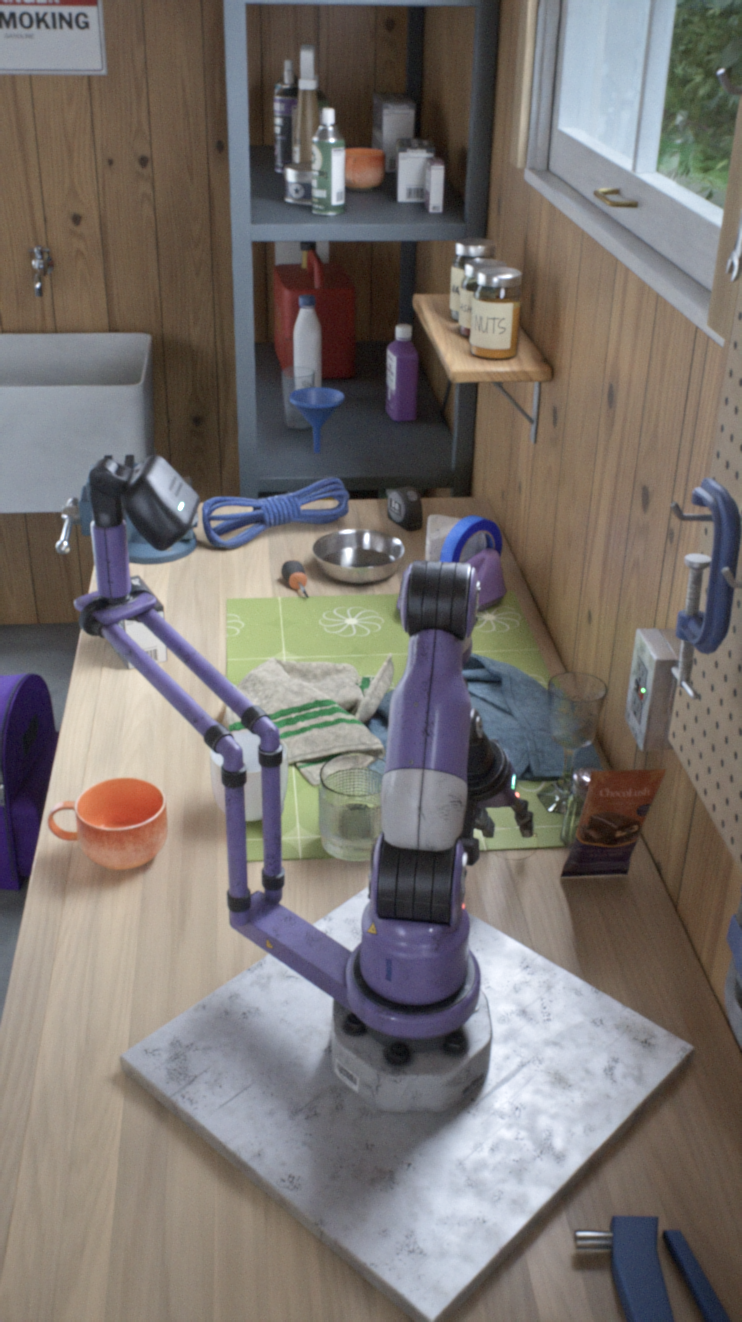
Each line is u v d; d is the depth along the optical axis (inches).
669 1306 38.39
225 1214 41.81
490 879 56.77
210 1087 45.43
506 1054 46.97
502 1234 40.49
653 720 53.37
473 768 52.31
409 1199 41.55
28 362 134.85
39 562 148.09
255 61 124.62
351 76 126.06
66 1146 44.03
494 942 52.16
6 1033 48.46
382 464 102.66
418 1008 43.43
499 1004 49.15
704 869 51.68
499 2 85.31
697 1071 47.37
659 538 55.95
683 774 53.83
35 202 129.02
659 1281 39.07
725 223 45.70
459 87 101.24
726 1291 39.71
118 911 54.54
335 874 56.90
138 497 46.25
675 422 53.41
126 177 128.67
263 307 136.24
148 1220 41.57
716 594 41.66
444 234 91.95
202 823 59.98
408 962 42.52
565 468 71.86
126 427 121.11
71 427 120.62
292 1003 49.03
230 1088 45.40
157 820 55.95
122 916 54.27
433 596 41.58
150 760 64.43
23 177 127.78
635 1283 38.96
